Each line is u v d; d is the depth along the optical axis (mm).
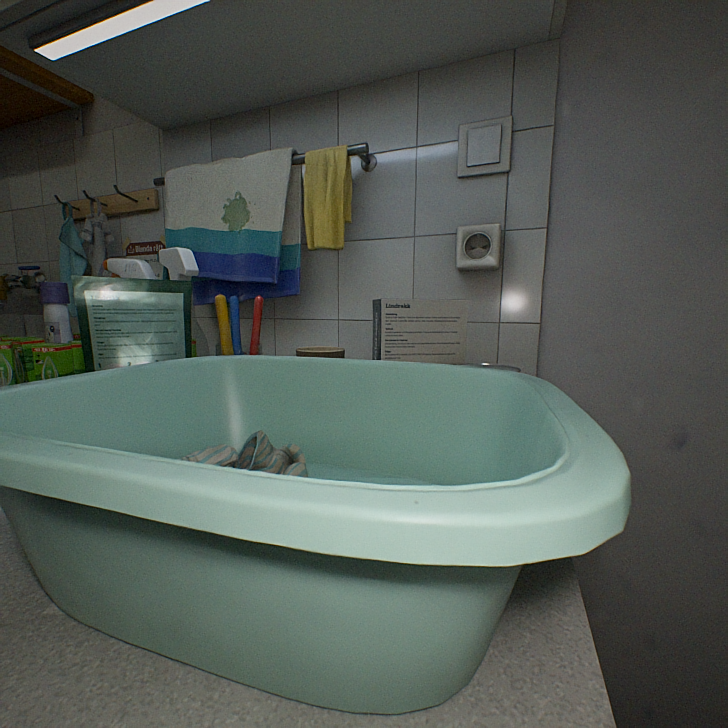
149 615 169
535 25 516
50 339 798
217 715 154
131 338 496
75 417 277
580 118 548
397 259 667
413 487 113
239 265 702
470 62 586
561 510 101
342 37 542
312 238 659
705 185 506
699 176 507
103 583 172
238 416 409
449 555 97
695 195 511
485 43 552
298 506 103
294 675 151
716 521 547
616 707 630
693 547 561
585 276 570
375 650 138
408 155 638
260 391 414
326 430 395
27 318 1100
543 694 163
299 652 146
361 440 382
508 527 96
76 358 667
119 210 888
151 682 167
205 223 720
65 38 524
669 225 525
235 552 137
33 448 141
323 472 375
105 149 900
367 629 134
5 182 1060
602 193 549
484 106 586
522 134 571
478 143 583
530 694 163
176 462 131
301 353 575
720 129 493
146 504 117
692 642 577
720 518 545
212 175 703
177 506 113
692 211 514
